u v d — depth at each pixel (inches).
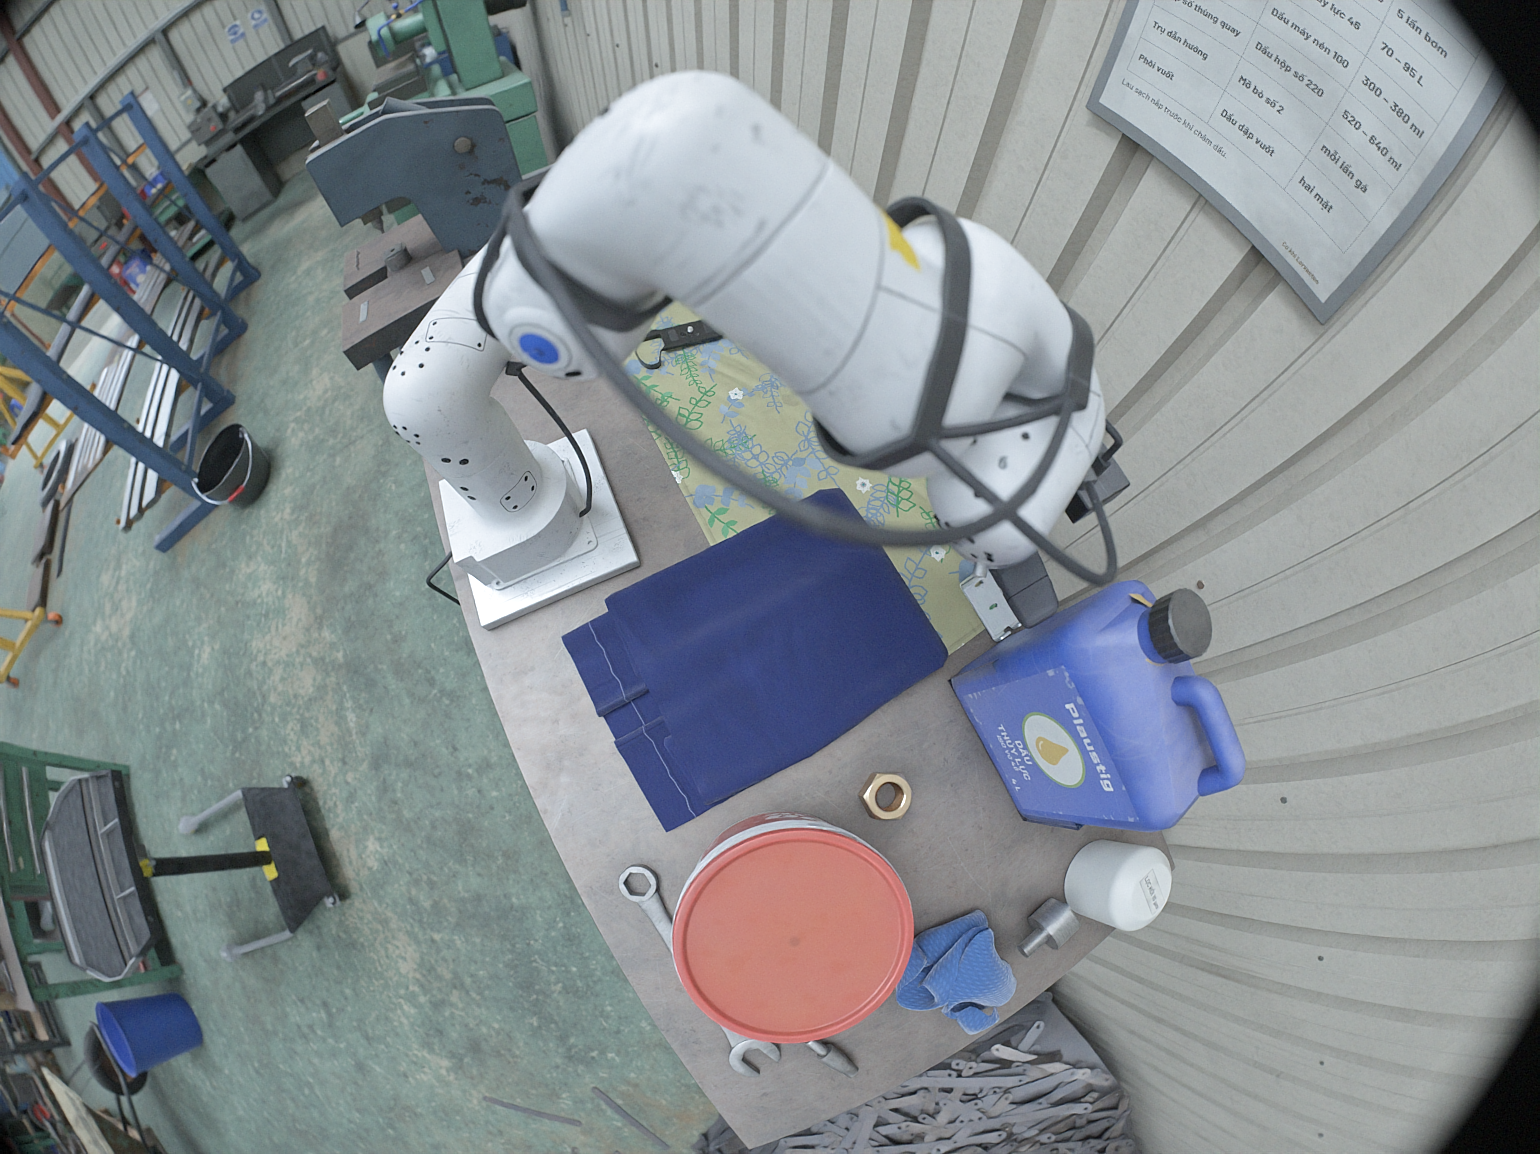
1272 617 10.80
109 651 53.40
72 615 55.70
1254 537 10.82
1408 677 5.66
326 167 19.38
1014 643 16.79
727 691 20.11
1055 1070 25.22
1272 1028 9.68
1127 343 12.78
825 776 19.51
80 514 65.11
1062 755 14.04
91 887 17.20
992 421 7.39
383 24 29.90
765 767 19.03
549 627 21.63
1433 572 4.80
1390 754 6.41
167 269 53.20
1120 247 11.05
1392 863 5.49
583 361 8.32
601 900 17.84
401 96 36.09
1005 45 9.38
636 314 7.28
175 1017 28.25
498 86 45.10
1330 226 4.42
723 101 4.42
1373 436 5.92
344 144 18.86
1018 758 16.89
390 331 28.83
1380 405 5.49
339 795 48.67
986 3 8.56
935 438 7.17
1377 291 4.11
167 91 48.14
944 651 20.38
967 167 14.45
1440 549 4.29
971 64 10.99
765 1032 11.62
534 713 20.40
